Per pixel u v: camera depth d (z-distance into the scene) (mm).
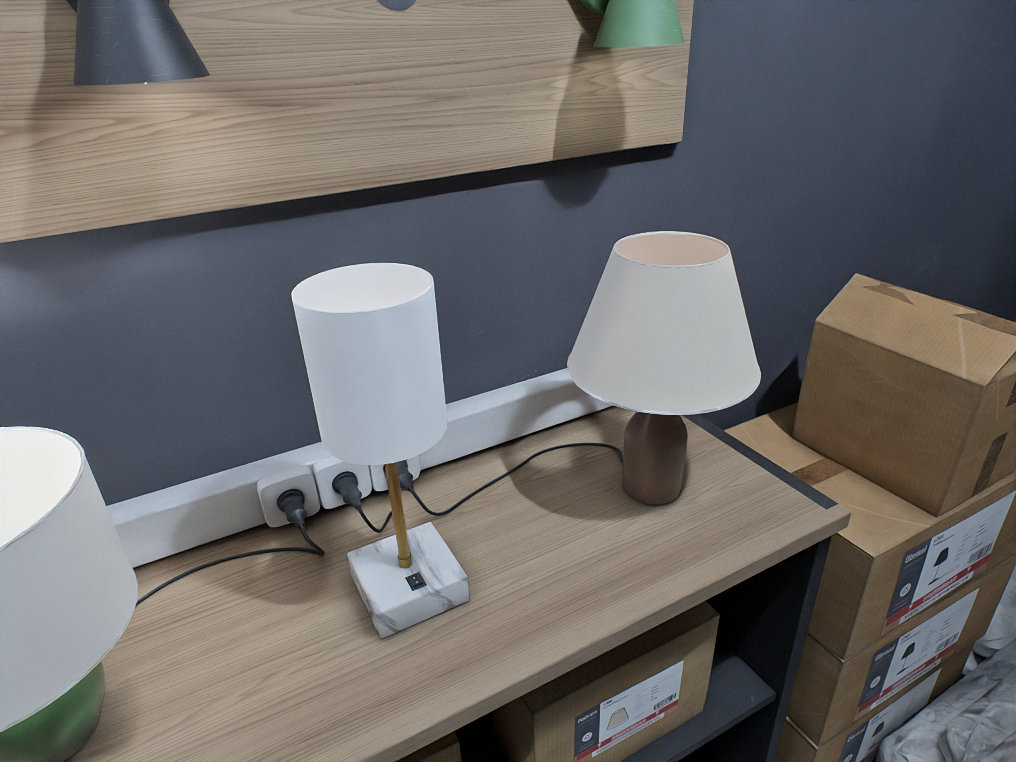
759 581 1141
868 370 1203
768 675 1186
